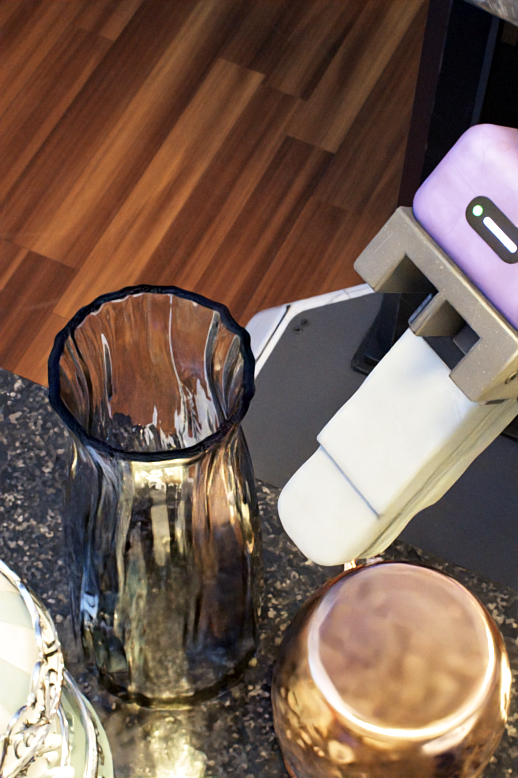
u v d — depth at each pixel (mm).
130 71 2056
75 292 1880
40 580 712
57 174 1968
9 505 730
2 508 729
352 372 1538
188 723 680
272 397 1521
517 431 1502
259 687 689
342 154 1996
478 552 1445
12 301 1871
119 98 2032
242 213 1945
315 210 1951
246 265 1906
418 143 1275
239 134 2008
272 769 671
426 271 400
